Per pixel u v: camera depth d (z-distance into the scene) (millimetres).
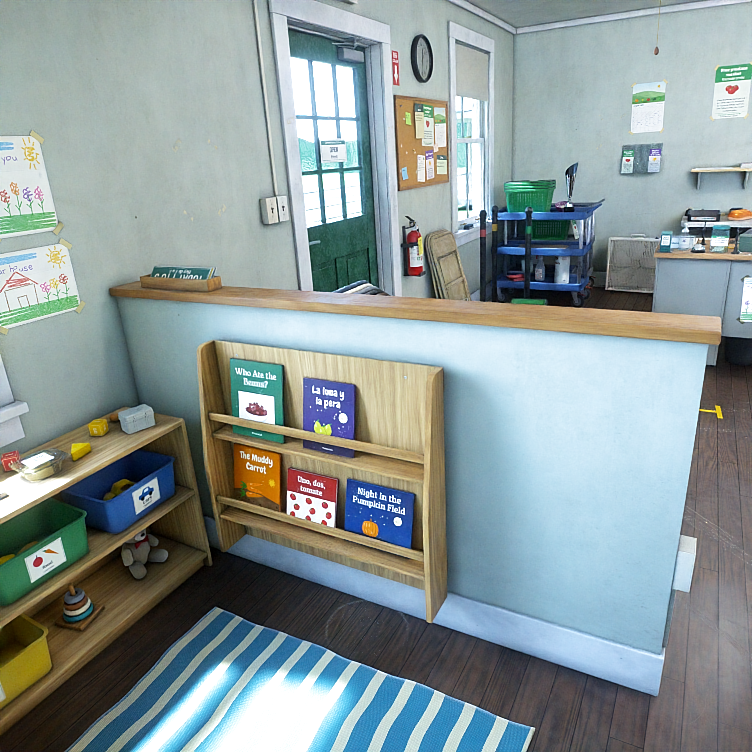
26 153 1763
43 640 1656
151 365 2146
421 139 4141
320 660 1758
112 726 1582
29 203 1791
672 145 5388
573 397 1413
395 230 3938
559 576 1606
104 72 1960
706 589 1940
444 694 1619
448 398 1583
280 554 2140
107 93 1980
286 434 1770
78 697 1689
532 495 1560
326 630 1884
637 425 1360
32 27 1732
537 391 1452
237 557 2266
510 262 6508
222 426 1981
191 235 2393
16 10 1685
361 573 1966
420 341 1565
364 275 3894
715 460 2712
